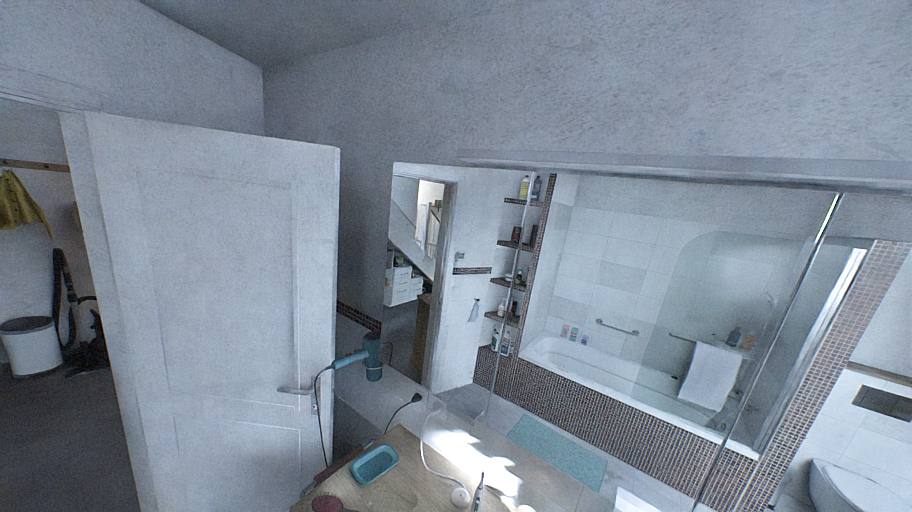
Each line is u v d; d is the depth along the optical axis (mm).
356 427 1509
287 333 1149
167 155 981
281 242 1052
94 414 2075
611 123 688
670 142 631
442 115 950
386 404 1334
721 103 578
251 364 1190
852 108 489
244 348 1171
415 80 991
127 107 1067
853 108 489
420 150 1022
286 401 1234
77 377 2384
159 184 1007
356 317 1370
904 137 465
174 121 1213
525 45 772
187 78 1230
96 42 965
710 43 574
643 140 657
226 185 1003
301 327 1141
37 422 1957
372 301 1297
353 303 1381
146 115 1123
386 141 1108
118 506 1558
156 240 1060
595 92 697
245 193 1009
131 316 1143
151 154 981
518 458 964
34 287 2374
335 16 962
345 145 1248
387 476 1046
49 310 2465
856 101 486
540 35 748
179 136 964
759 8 532
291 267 1077
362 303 1341
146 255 1071
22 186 2193
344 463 1140
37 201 2282
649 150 654
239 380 1211
